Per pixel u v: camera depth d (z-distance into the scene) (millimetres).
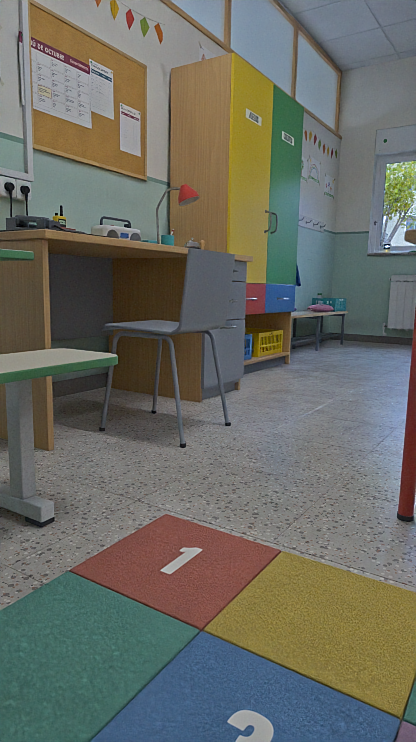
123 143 2814
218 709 691
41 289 1683
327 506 1367
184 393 2607
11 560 1068
